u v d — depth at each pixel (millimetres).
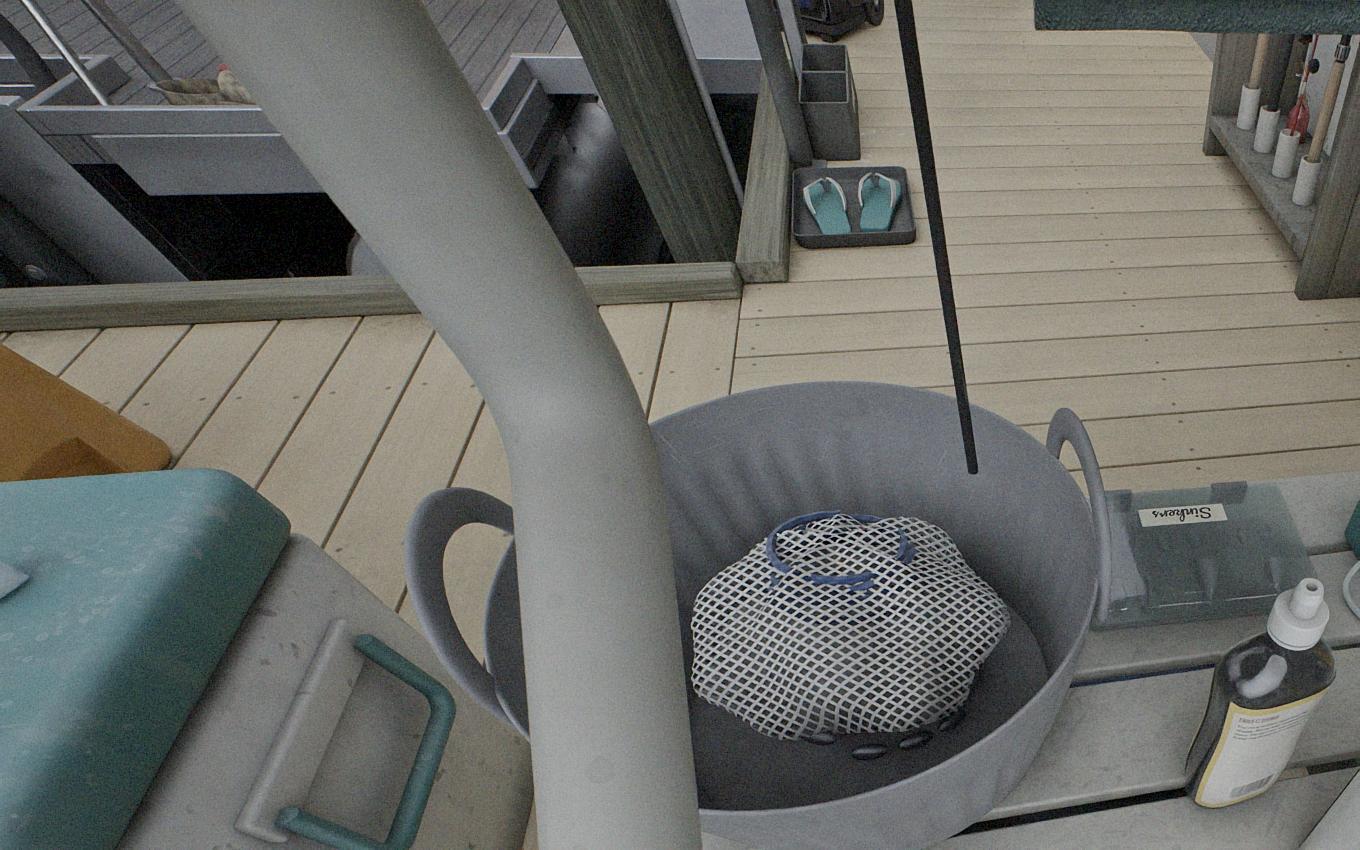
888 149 1732
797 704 408
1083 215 1610
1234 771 438
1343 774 521
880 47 2107
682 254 1744
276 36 128
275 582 529
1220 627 590
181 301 1163
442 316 172
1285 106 1774
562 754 184
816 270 1411
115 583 444
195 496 487
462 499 350
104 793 405
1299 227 1457
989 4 2391
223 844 464
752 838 372
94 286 1159
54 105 1518
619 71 1442
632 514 202
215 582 480
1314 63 1262
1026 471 483
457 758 677
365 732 581
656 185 1615
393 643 621
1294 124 1514
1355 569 611
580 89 1857
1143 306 1416
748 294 1350
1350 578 611
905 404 492
